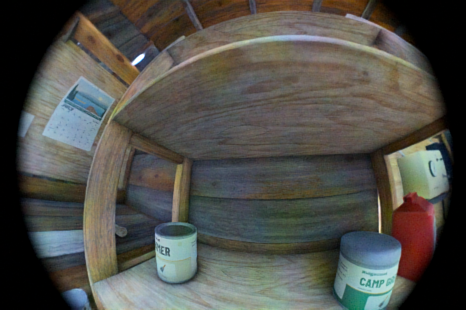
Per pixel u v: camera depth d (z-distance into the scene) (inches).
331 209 10.60
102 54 8.92
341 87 3.22
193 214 15.54
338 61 2.19
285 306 3.41
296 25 6.22
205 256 10.26
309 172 12.83
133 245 7.66
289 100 4.91
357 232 4.74
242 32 8.19
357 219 8.70
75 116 8.59
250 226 12.95
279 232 11.70
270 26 7.07
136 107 4.97
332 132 7.14
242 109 6.00
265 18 6.22
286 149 11.76
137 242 8.28
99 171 4.70
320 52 2.17
